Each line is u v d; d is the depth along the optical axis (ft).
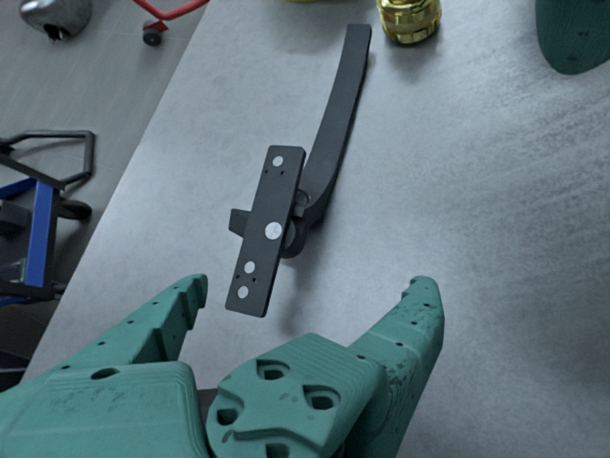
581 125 0.603
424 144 0.674
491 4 0.716
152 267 0.773
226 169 0.790
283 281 0.678
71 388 0.206
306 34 0.833
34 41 6.498
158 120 0.893
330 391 0.201
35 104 5.948
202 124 0.847
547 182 0.593
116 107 5.343
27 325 4.652
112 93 5.459
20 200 4.372
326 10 0.836
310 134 0.753
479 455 0.516
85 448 0.171
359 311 0.622
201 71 0.898
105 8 6.145
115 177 4.942
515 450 0.506
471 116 0.663
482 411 0.530
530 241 0.576
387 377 0.229
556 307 0.540
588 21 0.172
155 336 0.337
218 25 0.928
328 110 0.733
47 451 0.171
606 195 0.563
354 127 0.727
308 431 0.173
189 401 0.196
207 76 0.887
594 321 0.521
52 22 5.814
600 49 0.194
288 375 0.206
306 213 0.608
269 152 0.630
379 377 0.221
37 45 6.432
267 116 0.799
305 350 0.234
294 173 0.604
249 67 0.855
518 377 0.529
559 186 0.586
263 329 0.663
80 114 5.538
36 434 0.179
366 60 0.741
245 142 0.796
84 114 5.511
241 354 0.661
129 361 0.288
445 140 0.664
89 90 5.640
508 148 0.627
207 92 0.872
